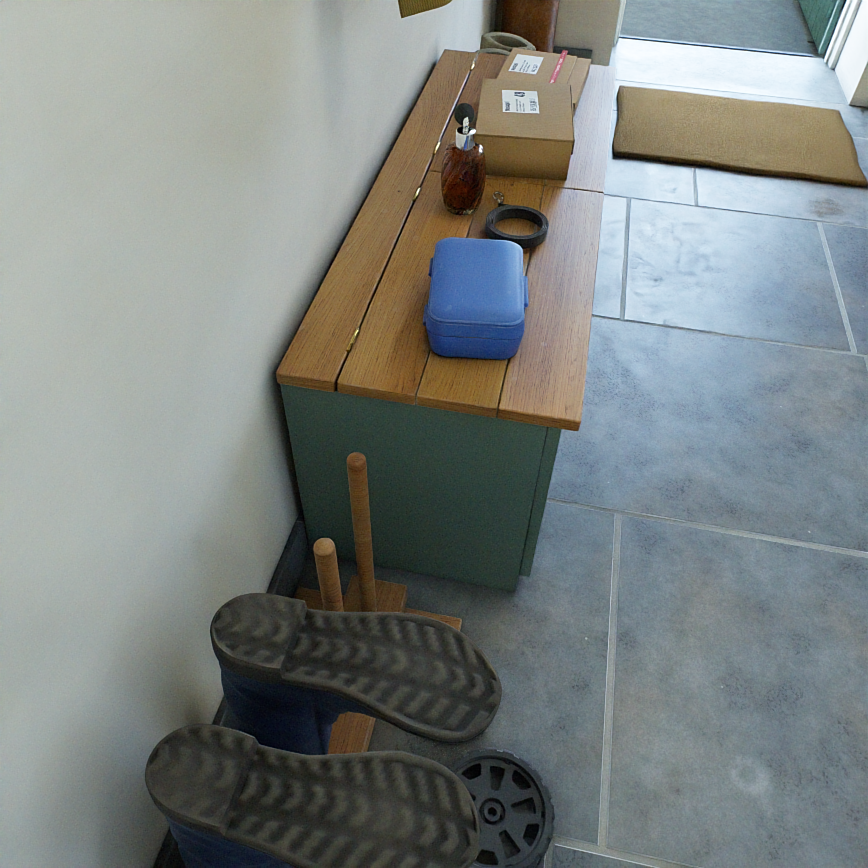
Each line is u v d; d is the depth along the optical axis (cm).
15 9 48.6
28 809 64.9
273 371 107.2
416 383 102.4
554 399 101.0
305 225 110.4
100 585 70.5
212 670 102.8
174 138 70.4
